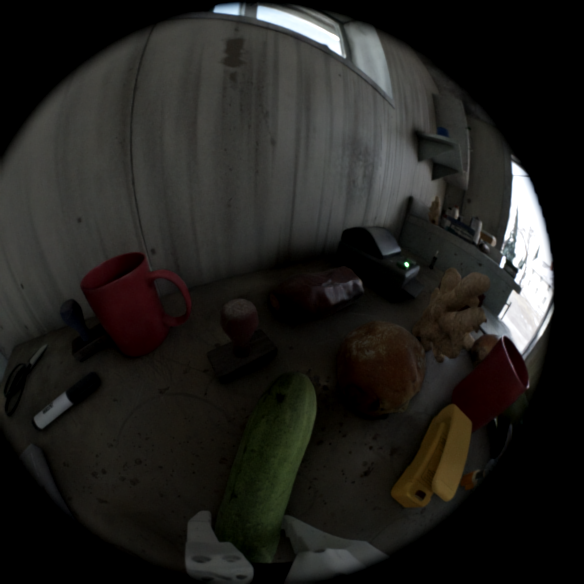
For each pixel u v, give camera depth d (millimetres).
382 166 326
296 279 195
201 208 223
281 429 82
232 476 67
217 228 252
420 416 100
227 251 282
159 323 177
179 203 204
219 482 77
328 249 400
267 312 236
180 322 191
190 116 135
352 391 120
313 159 249
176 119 130
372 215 415
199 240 249
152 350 172
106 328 134
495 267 206
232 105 145
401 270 229
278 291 191
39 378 90
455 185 602
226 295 266
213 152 182
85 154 92
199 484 73
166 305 242
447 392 108
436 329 151
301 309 186
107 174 129
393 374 100
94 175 118
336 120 208
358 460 85
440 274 391
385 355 111
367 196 363
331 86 151
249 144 194
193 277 278
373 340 126
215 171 200
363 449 92
